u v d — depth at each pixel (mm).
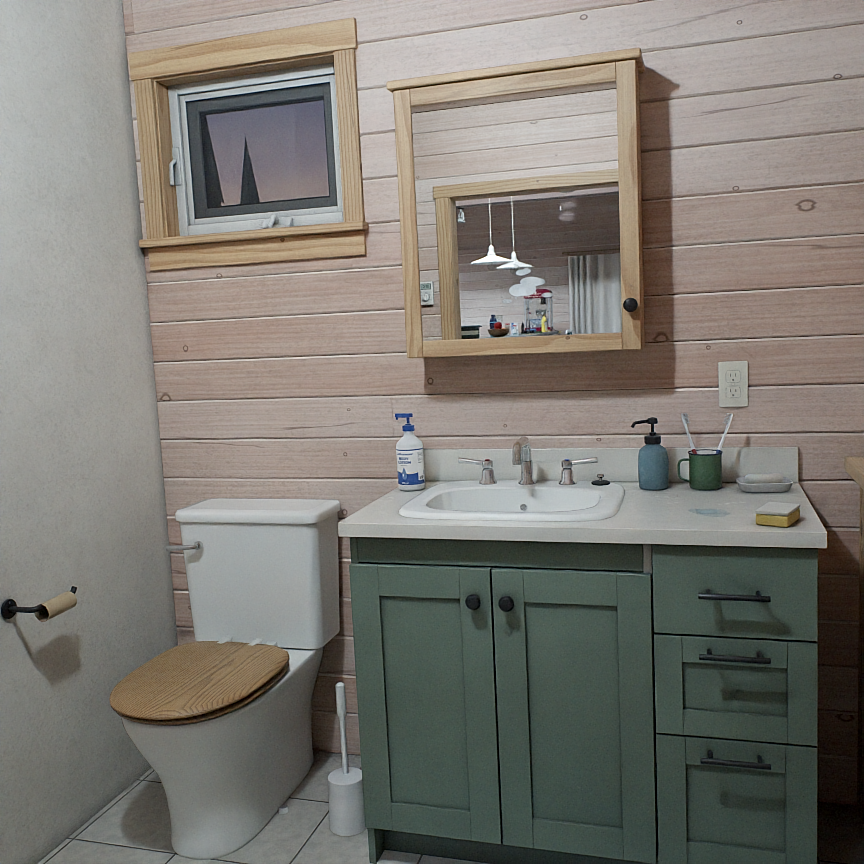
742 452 2249
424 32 2363
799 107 2127
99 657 2463
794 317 2190
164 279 2681
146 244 2632
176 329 2691
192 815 2192
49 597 2278
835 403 2189
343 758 2296
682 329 2270
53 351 2303
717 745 1859
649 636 1870
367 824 2124
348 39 2404
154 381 2728
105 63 2520
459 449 2465
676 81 2198
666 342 2290
